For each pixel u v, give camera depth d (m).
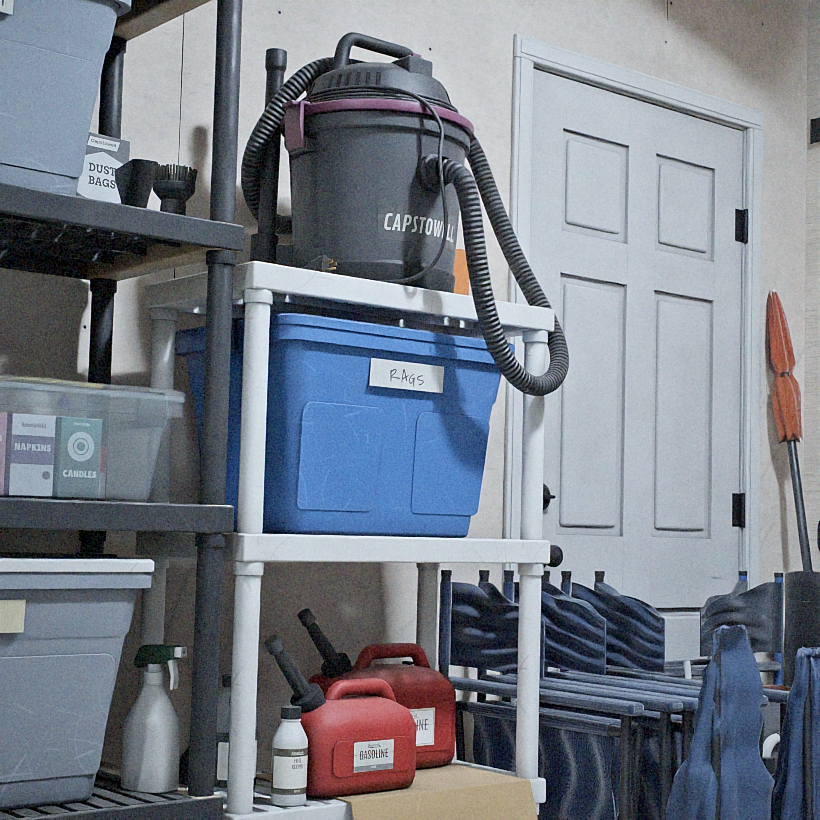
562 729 2.874
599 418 3.671
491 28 3.484
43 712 2.205
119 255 2.633
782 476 4.122
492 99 3.476
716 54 4.016
